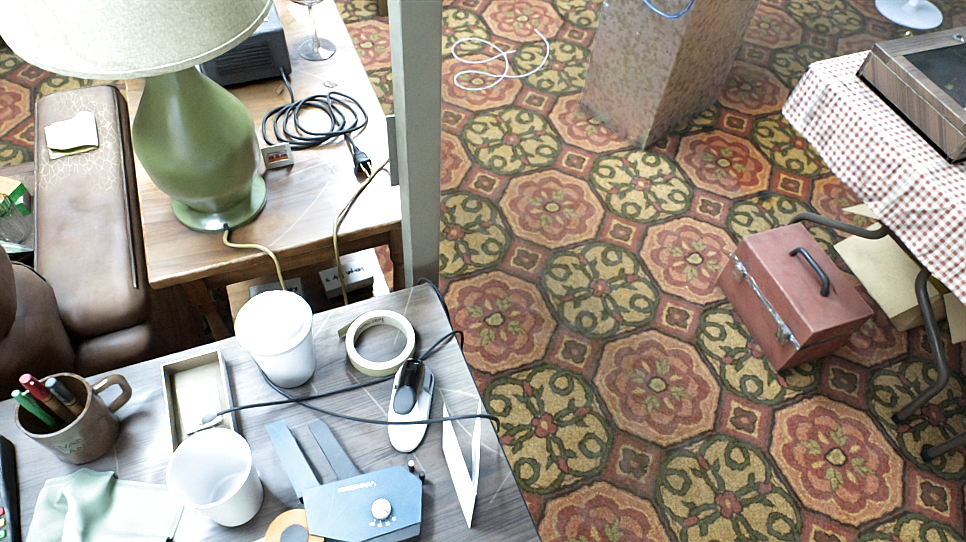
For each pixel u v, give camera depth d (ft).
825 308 5.483
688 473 5.290
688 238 6.803
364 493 2.532
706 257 6.665
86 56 2.259
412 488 2.556
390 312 3.072
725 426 5.560
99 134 4.292
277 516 2.565
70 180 4.038
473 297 6.174
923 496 5.310
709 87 7.727
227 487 2.606
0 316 2.920
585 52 8.631
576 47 8.685
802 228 6.014
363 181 3.757
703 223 6.944
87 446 2.545
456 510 2.626
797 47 9.042
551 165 7.312
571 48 8.663
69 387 2.599
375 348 3.040
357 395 2.893
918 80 4.160
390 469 2.595
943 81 4.540
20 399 2.262
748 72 8.615
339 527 2.451
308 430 2.782
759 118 8.059
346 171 3.795
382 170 3.820
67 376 2.530
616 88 7.346
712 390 5.757
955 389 5.934
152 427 2.743
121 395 2.692
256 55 4.014
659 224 6.892
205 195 3.178
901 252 6.034
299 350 2.648
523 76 8.236
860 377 5.941
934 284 6.263
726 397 5.726
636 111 7.300
